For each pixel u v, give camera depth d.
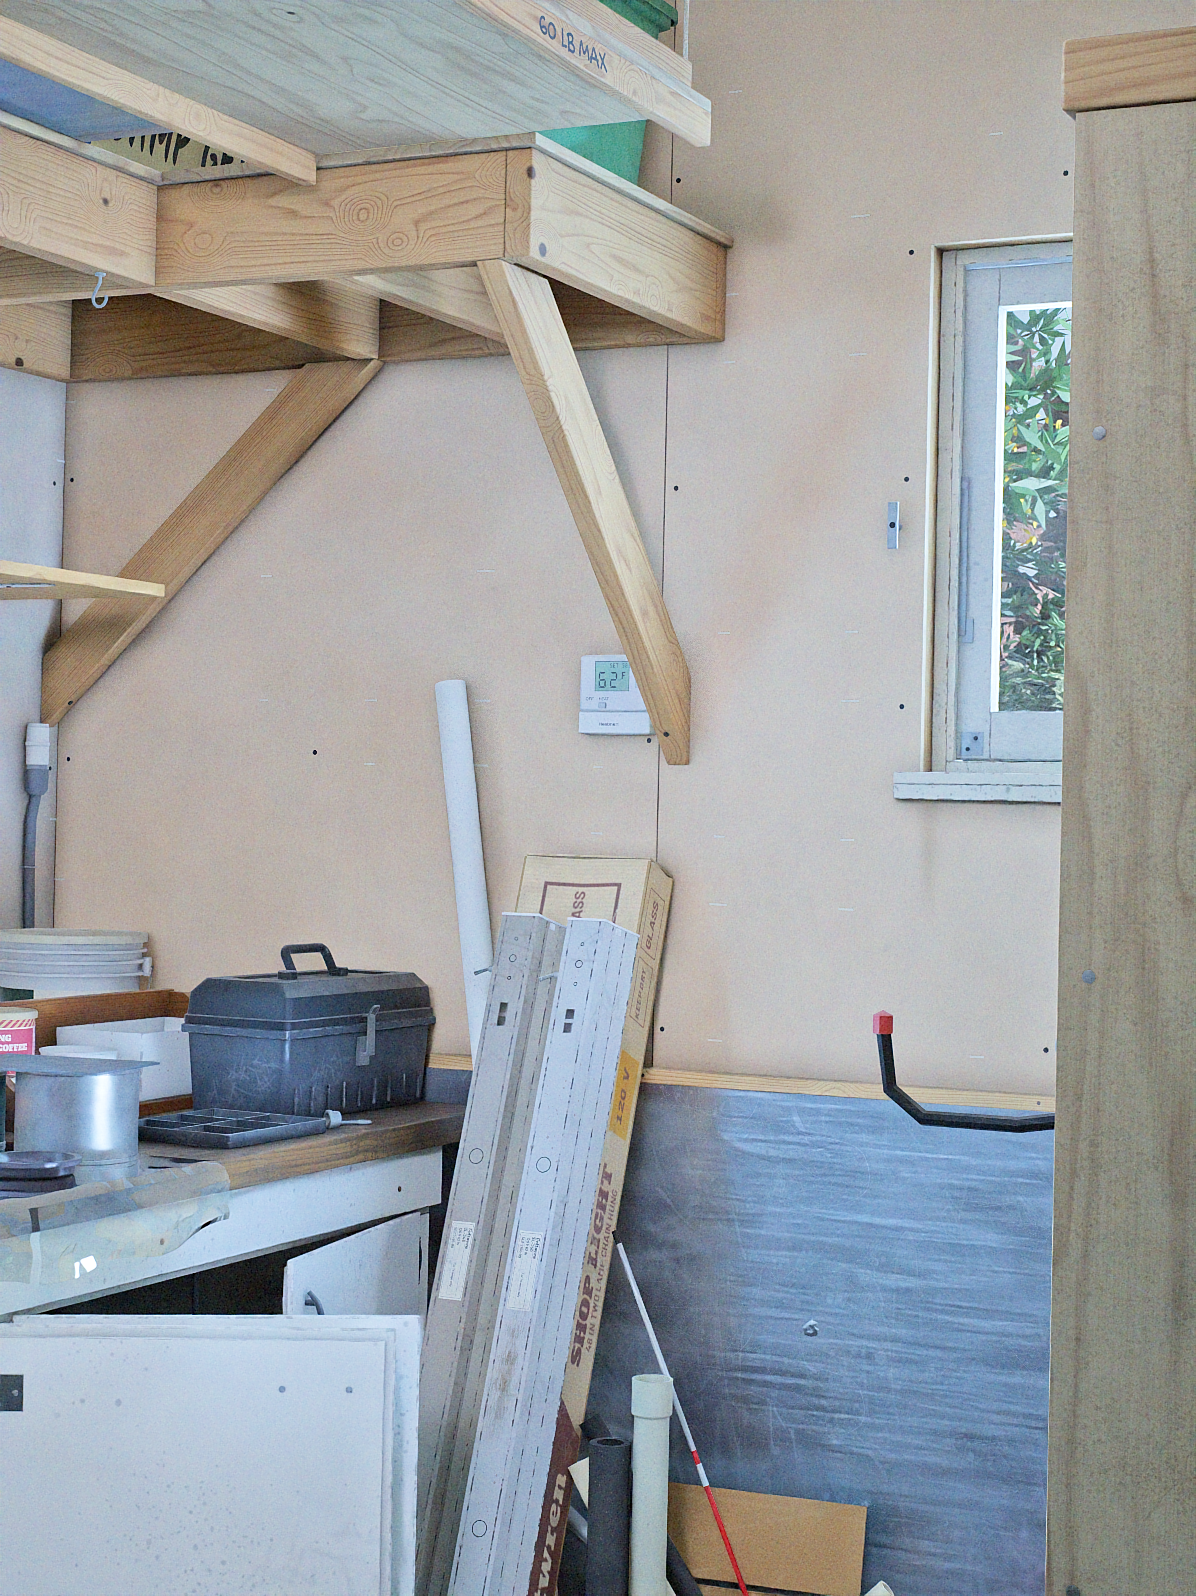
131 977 4.171
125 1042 3.832
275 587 4.253
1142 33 1.357
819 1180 3.790
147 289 3.611
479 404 4.093
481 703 4.082
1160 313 1.354
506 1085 3.737
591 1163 3.700
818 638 3.838
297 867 4.225
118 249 3.512
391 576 4.158
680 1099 3.889
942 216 3.766
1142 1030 1.352
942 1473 3.701
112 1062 3.363
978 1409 3.679
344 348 4.041
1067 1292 1.366
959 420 3.797
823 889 3.827
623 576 3.703
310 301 3.946
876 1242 3.750
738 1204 3.845
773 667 3.868
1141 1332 1.349
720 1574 3.729
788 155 3.872
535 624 4.043
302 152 3.377
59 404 4.429
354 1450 2.969
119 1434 2.955
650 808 3.952
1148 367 1.356
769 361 3.879
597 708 3.965
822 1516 3.708
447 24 2.830
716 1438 3.854
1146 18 3.640
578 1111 3.690
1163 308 1.354
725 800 3.898
